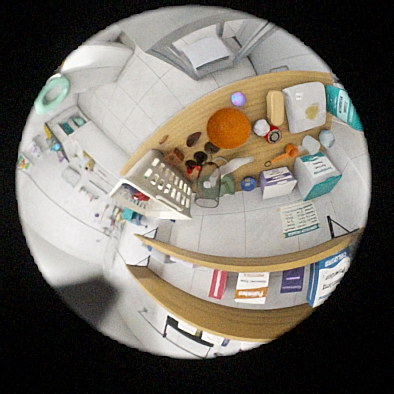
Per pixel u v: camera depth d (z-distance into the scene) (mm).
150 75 516
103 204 1434
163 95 727
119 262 671
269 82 98
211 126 230
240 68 381
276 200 343
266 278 129
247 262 194
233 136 245
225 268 181
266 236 286
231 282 234
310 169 169
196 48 217
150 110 880
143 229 798
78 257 526
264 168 332
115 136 1221
